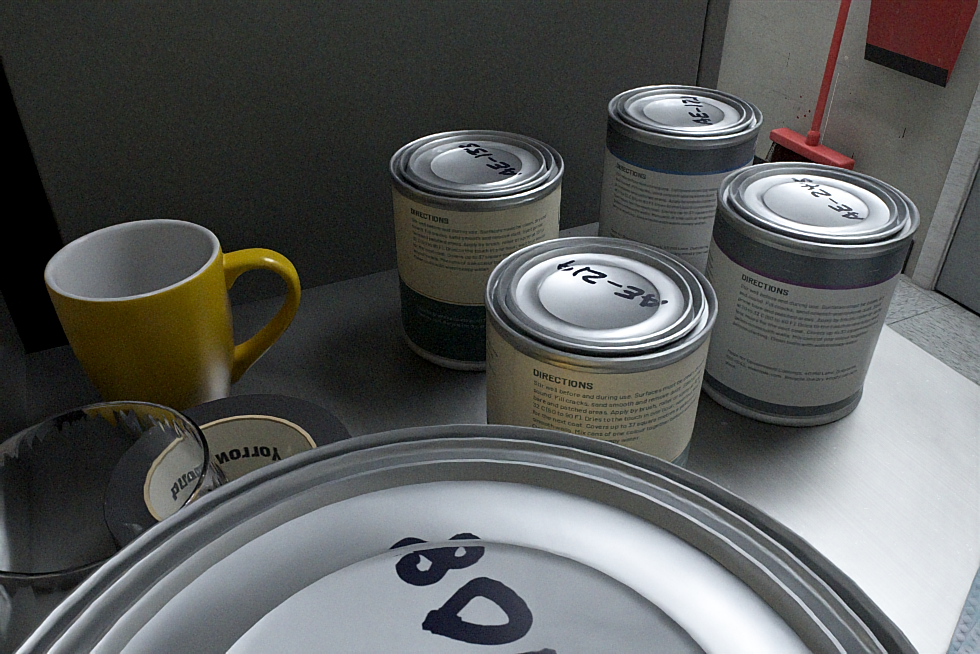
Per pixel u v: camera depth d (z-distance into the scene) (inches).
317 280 26.85
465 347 20.37
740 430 18.94
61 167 21.68
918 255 82.00
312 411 16.59
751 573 6.22
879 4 76.44
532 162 19.98
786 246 16.69
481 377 20.57
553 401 14.01
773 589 6.08
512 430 7.57
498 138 20.94
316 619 6.02
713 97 23.60
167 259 18.93
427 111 25.39
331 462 7.14
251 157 23.75
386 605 6.12
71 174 21.88
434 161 20.01
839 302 17.08
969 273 77.42
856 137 85.36
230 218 24.44
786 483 17.55
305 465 7.31
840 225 17.26
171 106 22.08
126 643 5.81
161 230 18.53
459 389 20.18
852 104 84.79
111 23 20.44
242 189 24.14
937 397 19.92
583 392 13.68
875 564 15.78
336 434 16.03
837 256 16.47
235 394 20.03
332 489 6.91
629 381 13.52
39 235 37.95
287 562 6.45
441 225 18.57
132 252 18.64
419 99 25.07
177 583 6.18
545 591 6.22
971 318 77.49
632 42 27.30
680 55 28.41
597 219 30.68
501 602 6.11
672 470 7.14
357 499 6.97
